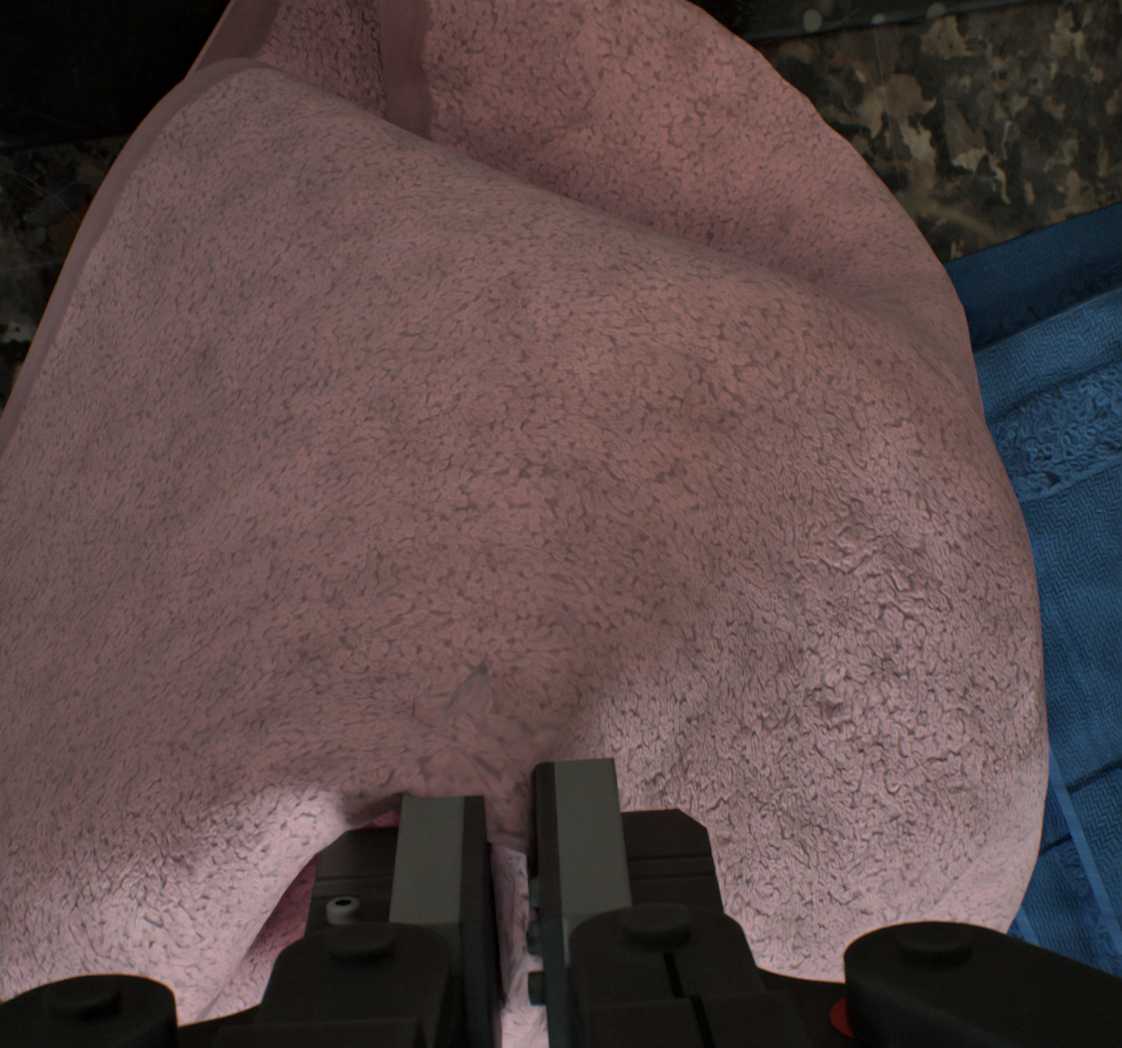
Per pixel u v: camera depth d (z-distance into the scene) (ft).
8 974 0.856
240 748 0.764
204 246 1.040
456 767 0.714
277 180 1.033
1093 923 1.385
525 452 0.843
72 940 0.814
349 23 1.236
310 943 0.615
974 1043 0.553
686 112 1.212
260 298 0.984
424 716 0.752
